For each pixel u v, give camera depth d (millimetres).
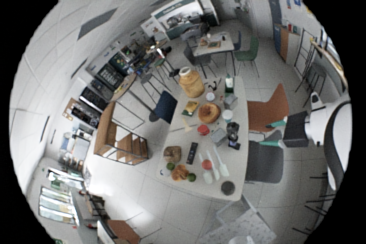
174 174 741
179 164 787
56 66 801
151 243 919
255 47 1173
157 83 3207
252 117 962
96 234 841
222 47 1367
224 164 648
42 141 1389
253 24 1894
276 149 507
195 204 1157
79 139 3646
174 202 1291
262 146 746
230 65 2094
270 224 496
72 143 3517
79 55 1683
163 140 1964
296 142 136
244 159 599
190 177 651
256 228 284
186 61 3106
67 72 1644
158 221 1193
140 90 3610
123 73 5937
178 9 3765
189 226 993
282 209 522
